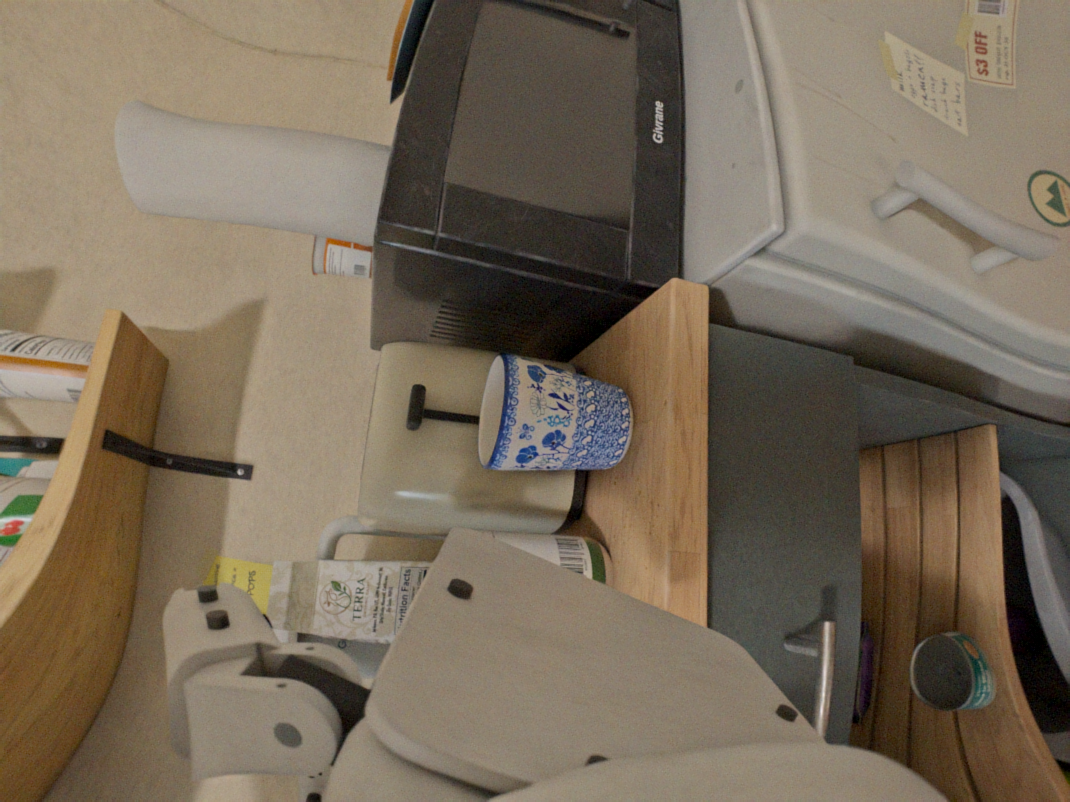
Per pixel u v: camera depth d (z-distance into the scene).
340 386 0.799
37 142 0.714
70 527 0.485
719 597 0.372
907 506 0.674
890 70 0.487
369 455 0.434
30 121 0.718
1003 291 0.468
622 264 0.449
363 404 0.805
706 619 0.349
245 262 0.783
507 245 0.417
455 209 0.407
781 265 0.437
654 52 0.505
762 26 0.431
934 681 0.543
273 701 0.062
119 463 0.572
